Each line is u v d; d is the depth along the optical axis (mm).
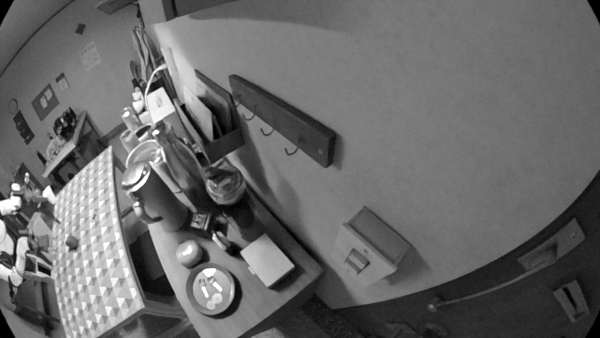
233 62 275
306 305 1183
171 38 553
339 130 185
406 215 172
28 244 264
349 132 176
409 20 82
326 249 421
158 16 115
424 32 80
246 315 380
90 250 590
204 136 428
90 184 863
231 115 398
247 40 213
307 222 415
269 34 178
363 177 195
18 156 903
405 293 249
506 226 87
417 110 113
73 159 1764
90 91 1892
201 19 277
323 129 192
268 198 574
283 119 227
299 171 305
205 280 426
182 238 504
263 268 428
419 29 81
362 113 152
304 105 205
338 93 160
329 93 168
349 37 119
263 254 450
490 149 82
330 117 185
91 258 565
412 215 165
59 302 329
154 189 411
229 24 221
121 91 2354
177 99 1031
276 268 428
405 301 250
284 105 221
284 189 410
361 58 123
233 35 230
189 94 437
